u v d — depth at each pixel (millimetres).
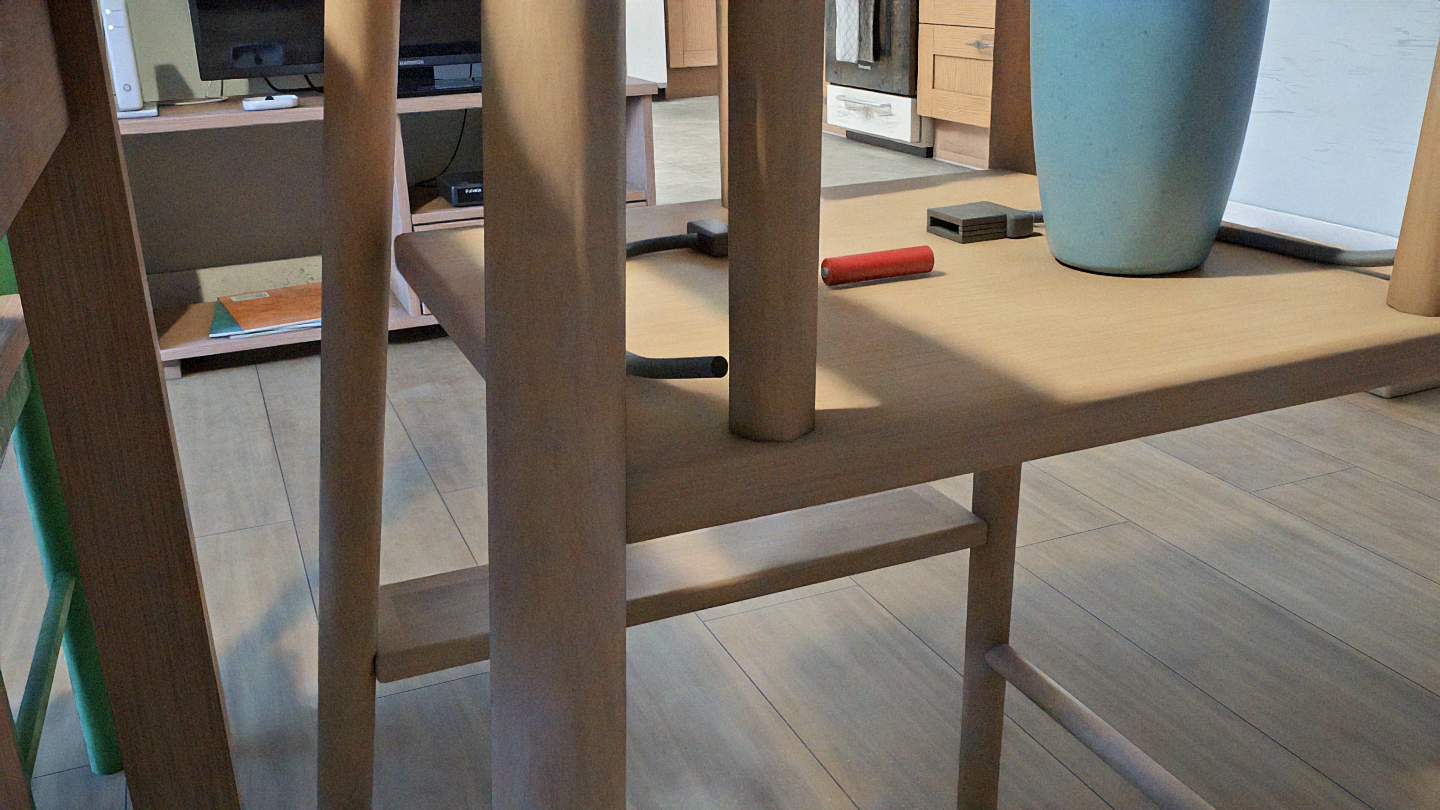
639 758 1125
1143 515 1565
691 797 1071
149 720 806
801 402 321
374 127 556
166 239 2491
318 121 2535
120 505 759
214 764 831
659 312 441
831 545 806
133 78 2052
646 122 2382
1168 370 366
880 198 626
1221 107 436
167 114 2113
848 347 395
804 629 1330
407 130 2607
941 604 1370
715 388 362
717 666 1266
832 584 1422
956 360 380
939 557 1476
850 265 462
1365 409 1885
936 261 499
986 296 447
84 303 718
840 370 374
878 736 1145
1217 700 1181
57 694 1254
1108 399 356
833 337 406
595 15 269
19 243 696
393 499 1685
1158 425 366
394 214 2314
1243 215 2809
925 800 1057
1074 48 440
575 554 280
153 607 785
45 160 539
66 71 680
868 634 1316
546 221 270
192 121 2072
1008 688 1212
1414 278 406
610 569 287
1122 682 1215
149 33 2373
